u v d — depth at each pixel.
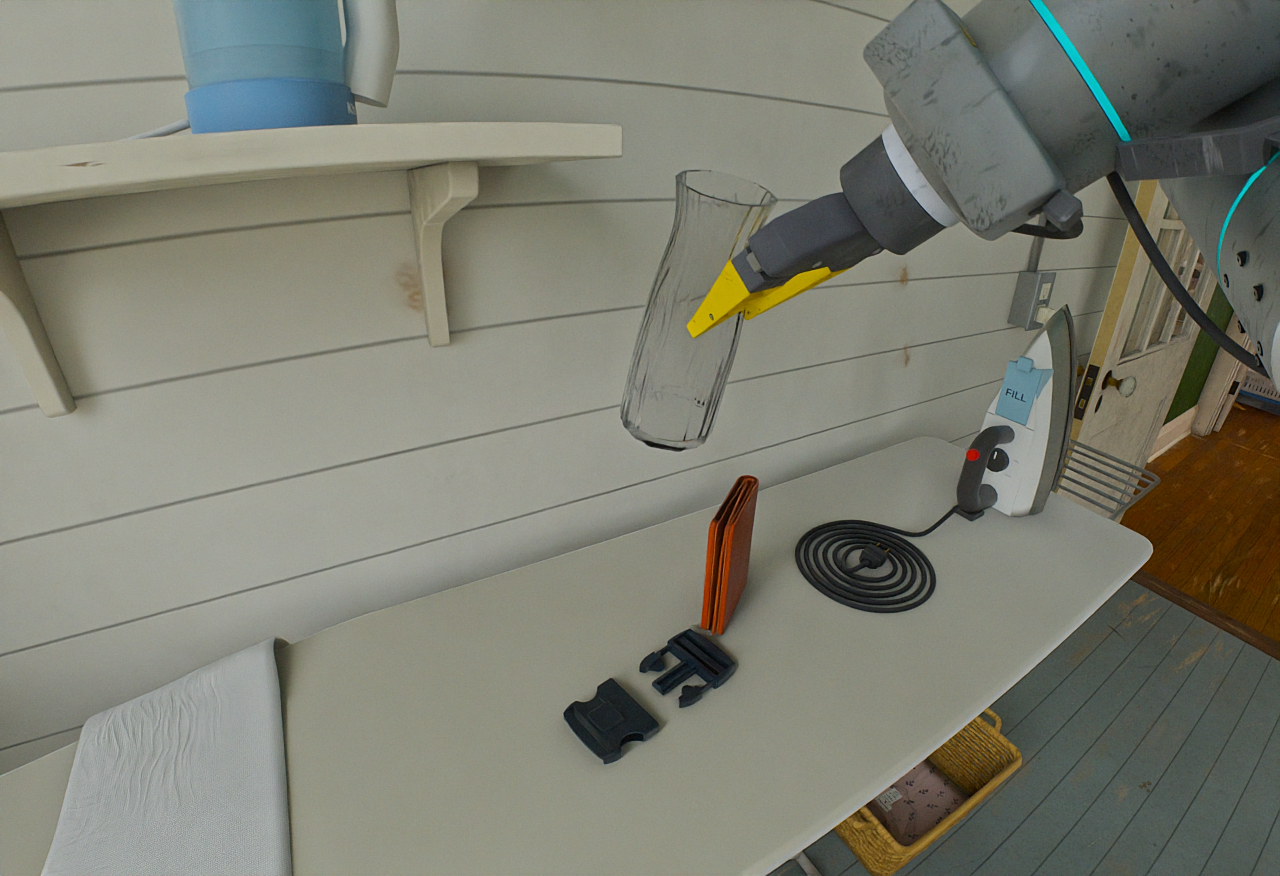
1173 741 1.256
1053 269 1.053
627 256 0.585
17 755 0.451
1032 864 1.030
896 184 0.254
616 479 0.700
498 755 0.398
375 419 0.522
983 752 1.158
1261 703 1.326
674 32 0.507
